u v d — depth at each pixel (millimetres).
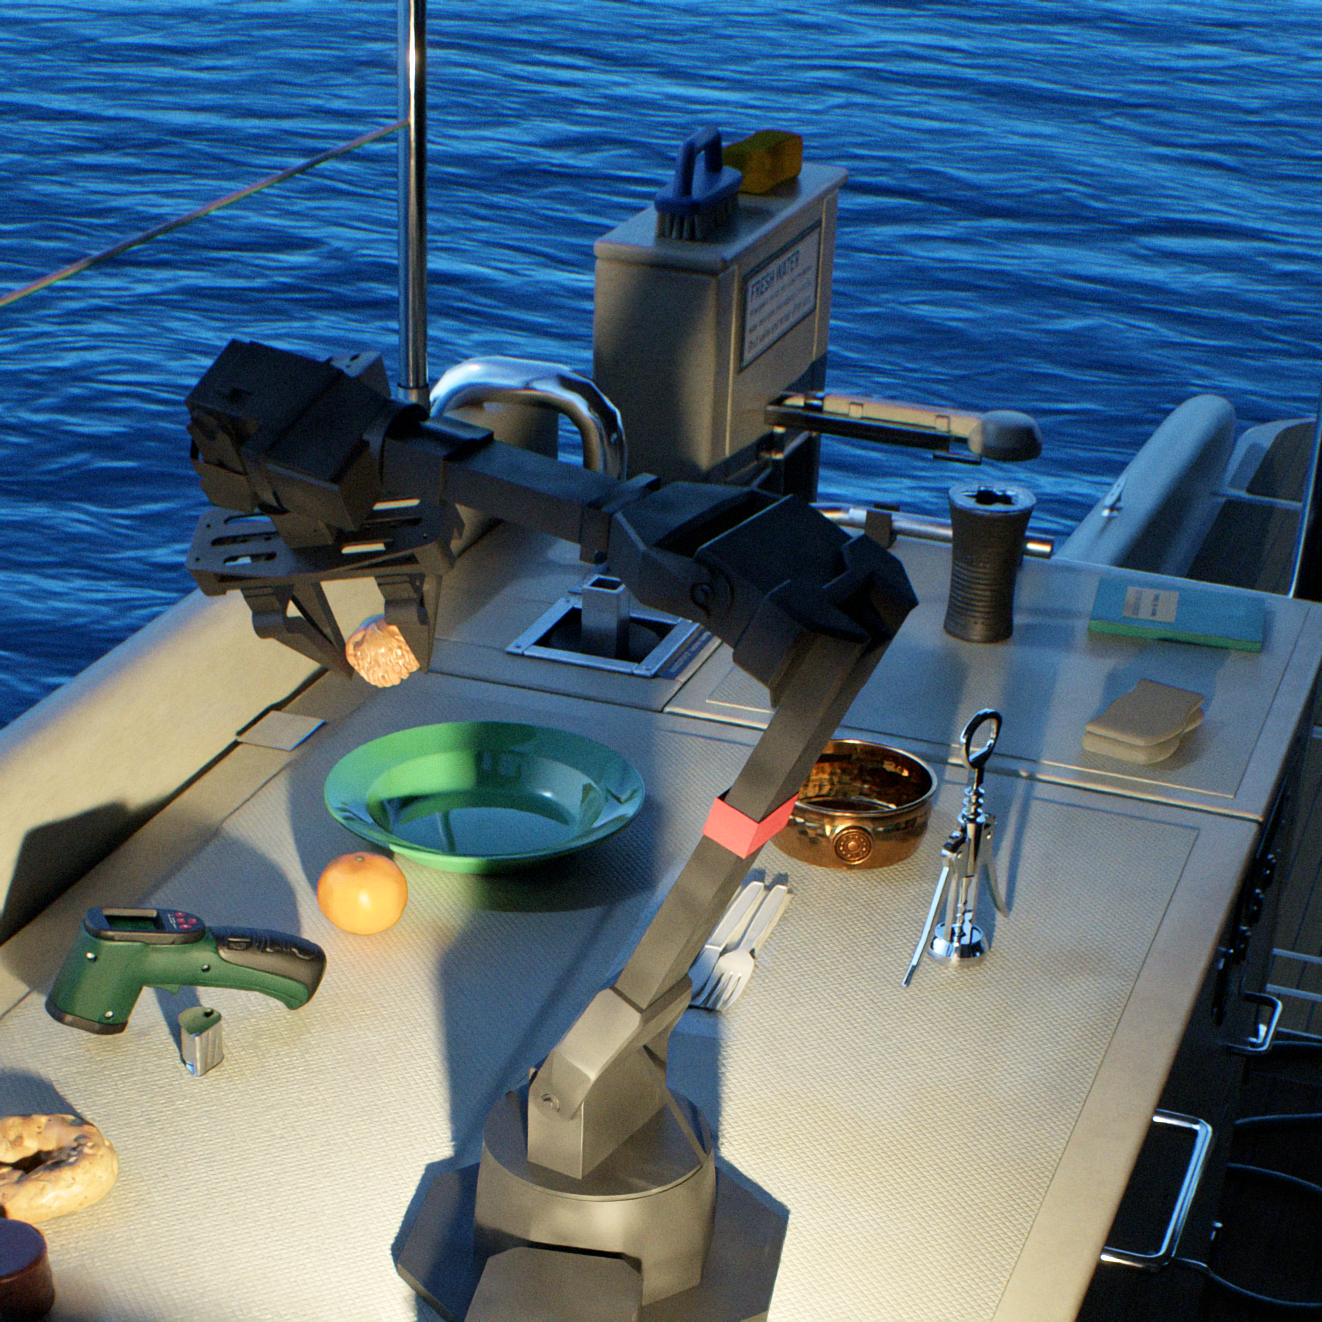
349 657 1497
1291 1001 4165
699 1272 1442
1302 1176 3295
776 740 1233
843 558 1215
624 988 1352
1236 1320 3040
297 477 1273
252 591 1435
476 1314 1344
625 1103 1416
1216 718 2129
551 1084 1368
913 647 2230
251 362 1308
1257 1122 3366
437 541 1378
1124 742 2048
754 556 1187
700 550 1177
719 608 1183
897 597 1210
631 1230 1397
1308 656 2250
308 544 1403
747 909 1815
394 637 1477
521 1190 1401
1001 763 2045
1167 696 2100
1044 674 2191
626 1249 1402
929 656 2215
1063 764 2044
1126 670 2205
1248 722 2125
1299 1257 3148
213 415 1308
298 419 1284
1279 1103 3437
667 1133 1438
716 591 1179
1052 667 2204
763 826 1270
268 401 1294
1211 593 2330
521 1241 1412
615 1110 1408
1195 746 2082
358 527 1292
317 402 1287
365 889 1751
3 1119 1525
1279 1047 3527
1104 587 2332
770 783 1246
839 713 1240
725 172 2543
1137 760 2045
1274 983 4720
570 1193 1387
